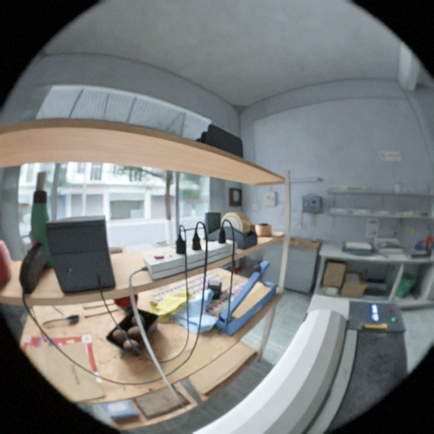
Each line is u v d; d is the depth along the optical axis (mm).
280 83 1832
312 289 1814
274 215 2500
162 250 430
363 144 1307
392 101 625
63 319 199
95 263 160
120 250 1540
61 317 206
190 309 563
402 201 925
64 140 124
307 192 2064
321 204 1874
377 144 1127
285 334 1037
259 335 1087
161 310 535
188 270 299
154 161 367
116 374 127
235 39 934
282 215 2362
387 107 762
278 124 2295
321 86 1529
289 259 1894
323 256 1395
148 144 251
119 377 121
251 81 1891
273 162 2455
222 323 443
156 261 255
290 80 1689
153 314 449
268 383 137
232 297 711
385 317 174
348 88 1178
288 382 119
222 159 389
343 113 1416
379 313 212
